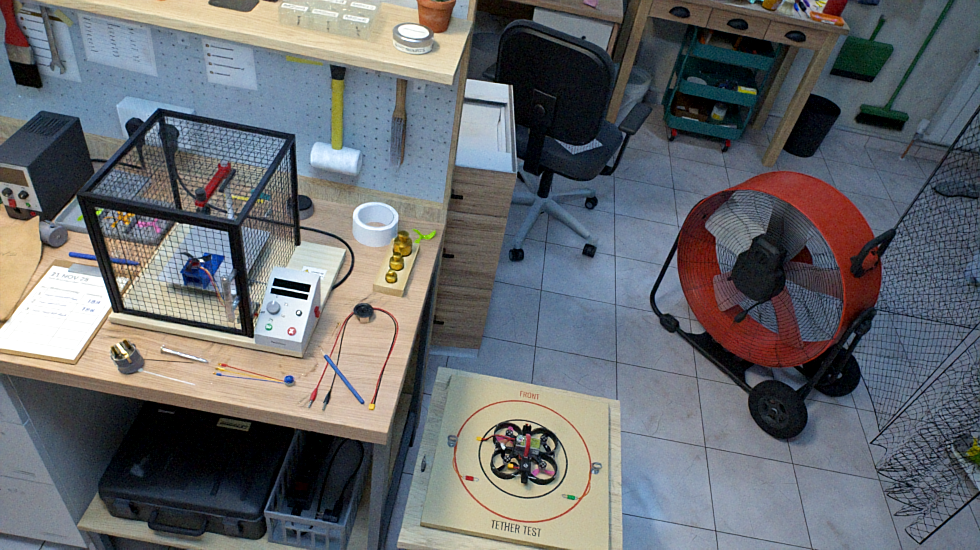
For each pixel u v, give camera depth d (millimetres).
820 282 2342
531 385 1885
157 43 1437
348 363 1325
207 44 1424
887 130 4117
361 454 1929
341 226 1604
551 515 1589
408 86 1440
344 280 1475
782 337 2553
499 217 2019
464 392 1800
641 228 3236
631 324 2767
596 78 2342
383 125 1509
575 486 1653
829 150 4081
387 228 1549
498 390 1822
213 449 1732
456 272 2164
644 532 2124
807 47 3368
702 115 3763
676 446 2374
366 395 1279
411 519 1556
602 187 3427
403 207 1651
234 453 1734
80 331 1275
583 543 1553
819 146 4096
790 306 2440
